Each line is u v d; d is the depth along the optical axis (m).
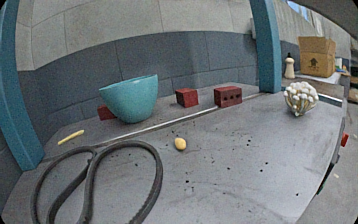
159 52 0.570
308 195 0.087
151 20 0.508
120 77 0.537
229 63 0.731
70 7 0.337
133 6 0.456
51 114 0.441
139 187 0.162
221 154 0.203
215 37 0.649
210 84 0.720
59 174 0.183
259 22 0.374
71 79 0.449
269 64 0.411
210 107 0.407
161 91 0.628
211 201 0.128
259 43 0.417
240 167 0.168
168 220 0.113
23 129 0.180
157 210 0.126
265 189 0.122
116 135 0.324
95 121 0.461
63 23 0.352
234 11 0.642
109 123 0.415
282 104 0.334
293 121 0.238
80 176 0.169
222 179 0.156
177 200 0.137
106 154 0.241
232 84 0.677
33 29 0.279
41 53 0.345
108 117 0.448
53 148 0.288
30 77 0.320
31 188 0.129
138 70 0.559
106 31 0.451
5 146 0.145
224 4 0.605
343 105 0.346
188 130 0.296
